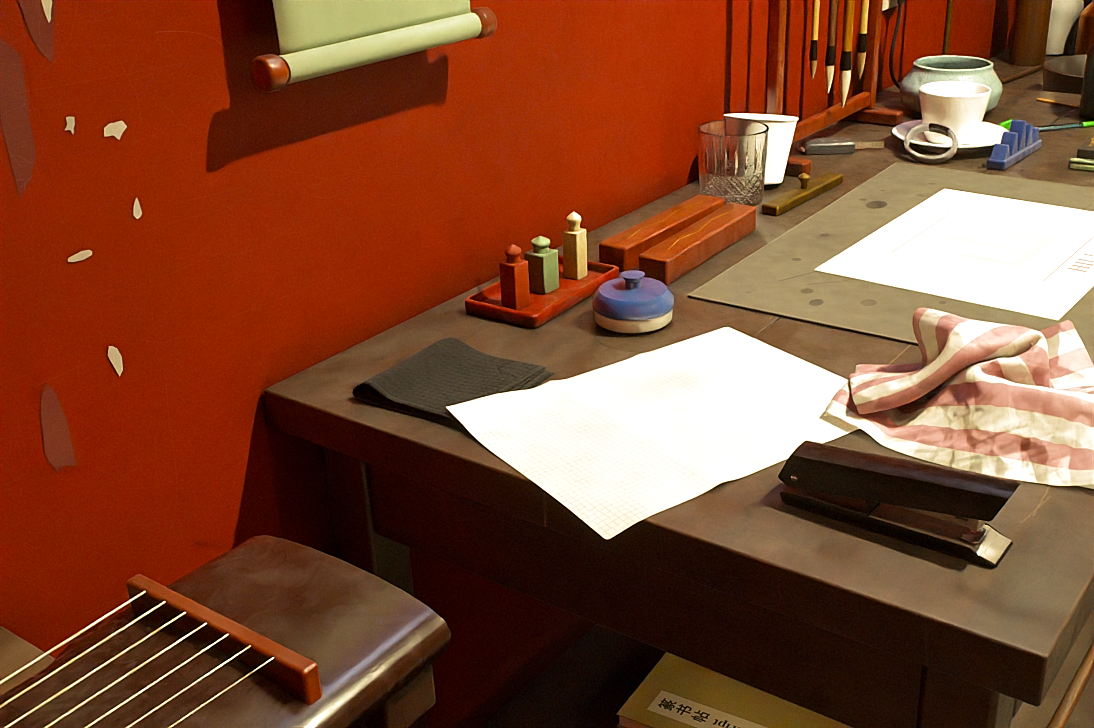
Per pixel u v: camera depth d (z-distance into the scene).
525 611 1.452
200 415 0.985
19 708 0.692
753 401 0.972
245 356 1.009
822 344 1.071
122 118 0.867
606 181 1.388
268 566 0.811
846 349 1.059
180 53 0.894
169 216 0.918
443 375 1.025
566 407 0.974
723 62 1.545
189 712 0.681
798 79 1.728
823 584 0.750
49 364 0.863
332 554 1.151
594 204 1.379
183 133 0.912
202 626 0.724
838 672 0.814
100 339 0.893
